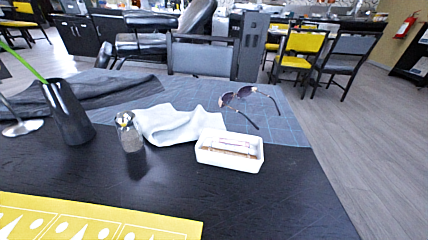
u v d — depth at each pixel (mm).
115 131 364
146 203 236
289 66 2287
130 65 3045
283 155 331
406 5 3589
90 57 3060
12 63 2757
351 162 1323
